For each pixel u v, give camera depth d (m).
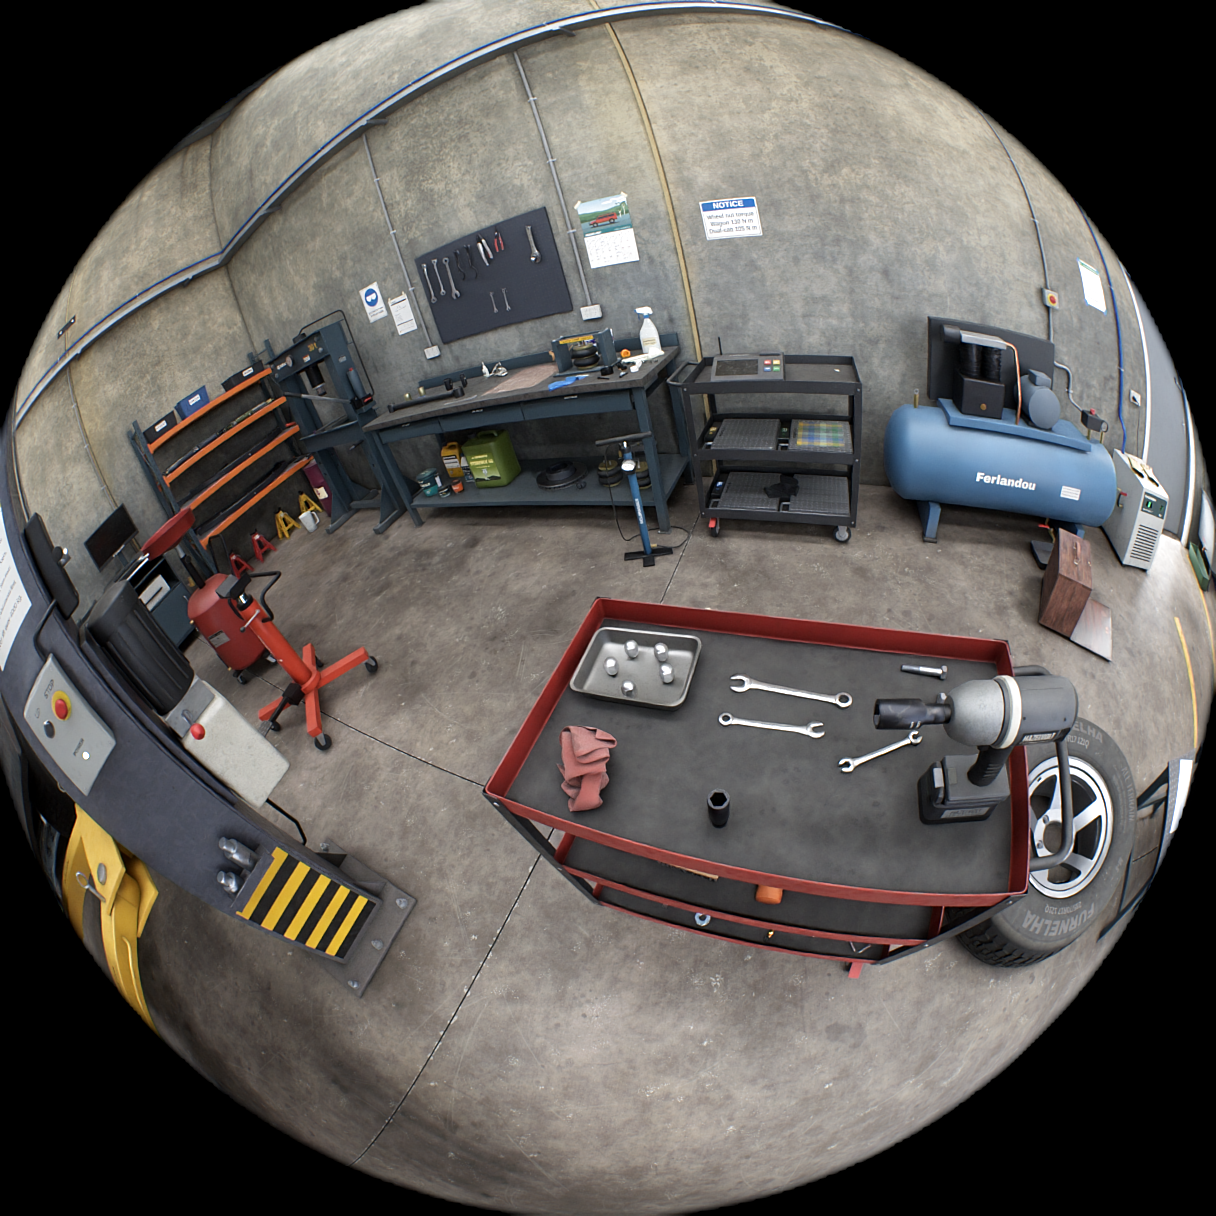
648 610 0.922
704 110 1.405
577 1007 0.985
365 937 1.202
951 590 1.784
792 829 0.566
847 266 1.774
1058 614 1.352
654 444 2.309
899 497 2.397
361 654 2.169
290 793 1.765
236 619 2.295
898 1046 0.619
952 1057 0.469
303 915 1.003
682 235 2.007
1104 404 1.336
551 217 2.150
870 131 1.125
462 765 1.740
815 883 0.458
